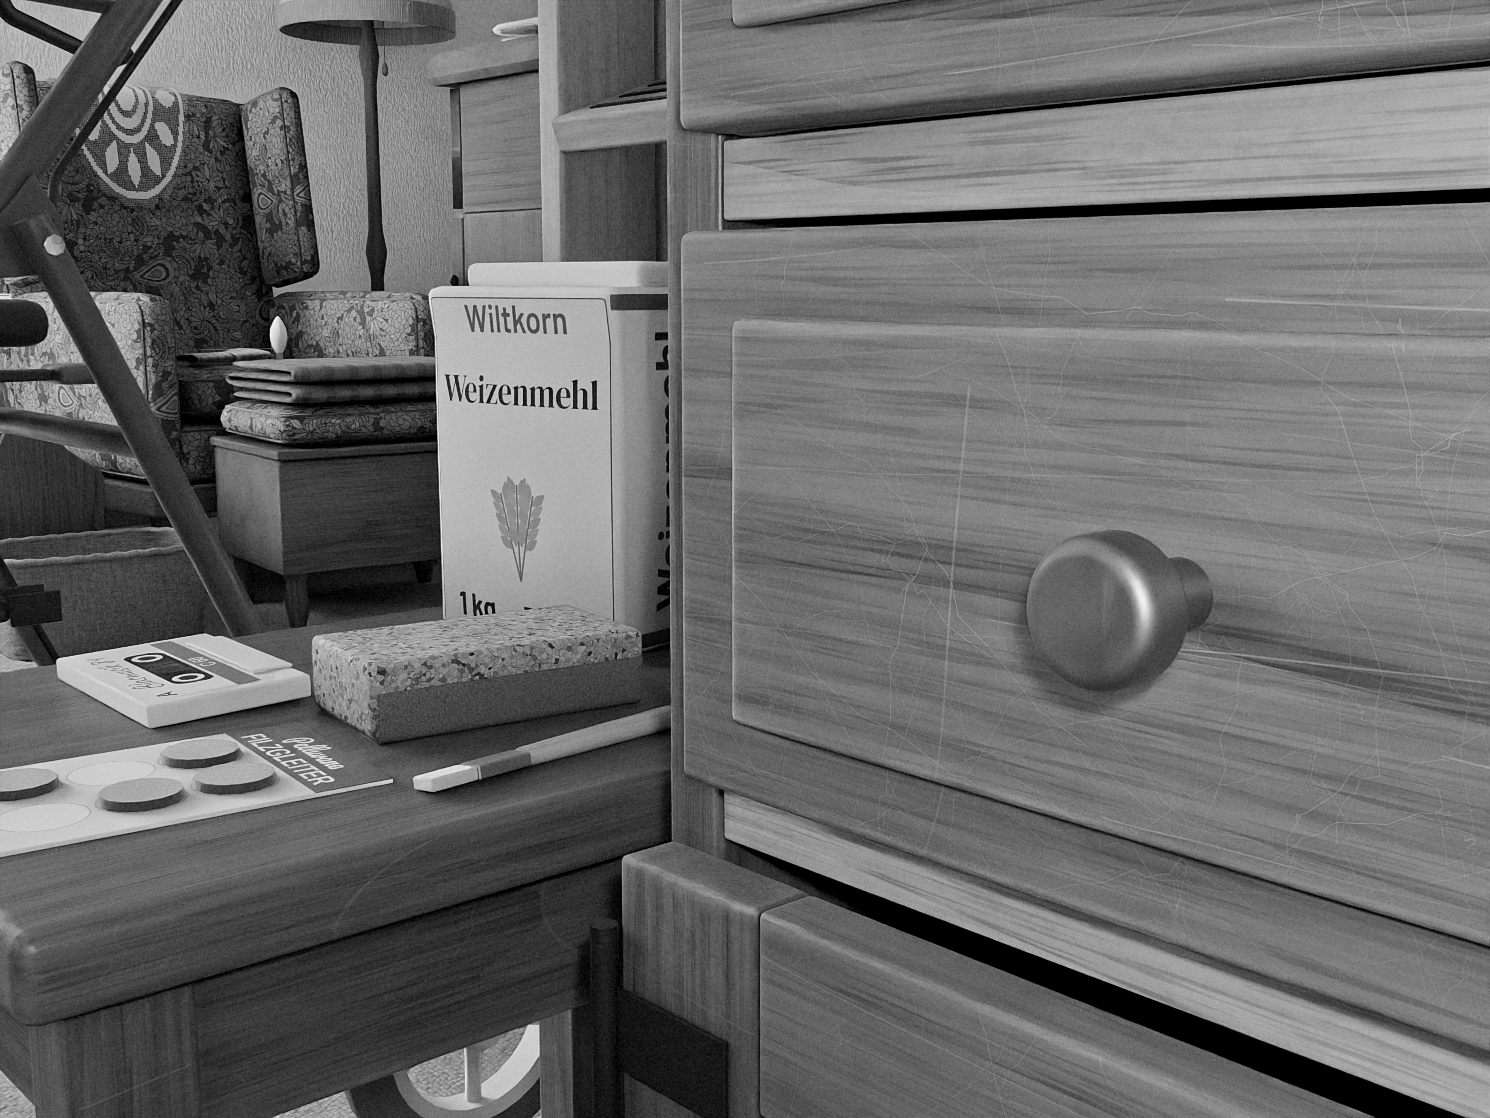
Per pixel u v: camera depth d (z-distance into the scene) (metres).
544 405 0.692
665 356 0.692
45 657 1.442
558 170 0.925
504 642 0.598
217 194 3.752
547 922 0.543
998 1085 0.348
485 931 0.526
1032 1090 0.341
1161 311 0.302
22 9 3.780
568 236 0.932
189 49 4.053
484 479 0.720
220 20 4.096
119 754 0.551
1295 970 0.297
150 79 3.998
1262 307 0.287
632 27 0.944
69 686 0.650
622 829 0.526
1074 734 0.322
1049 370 0.316
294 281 3.750
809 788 0.389
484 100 1.255
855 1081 0.382
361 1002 0.498
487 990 0.530
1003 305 0.329
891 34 0.343
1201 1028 0.493
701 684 0.415
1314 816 0.285
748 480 0.385
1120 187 0.325
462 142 1.284
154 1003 0.443
